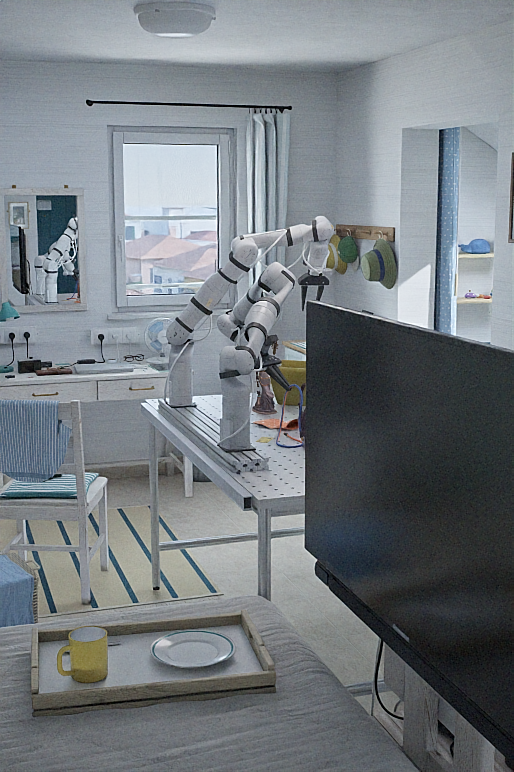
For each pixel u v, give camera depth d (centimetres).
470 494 160.9
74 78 564.3
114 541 497.2
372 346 193.7
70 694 194.8
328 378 216.3
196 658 214.7
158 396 558.4
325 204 626.8
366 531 201.5
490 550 155.9
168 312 603.4
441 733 218.1
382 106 556.7
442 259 556.4
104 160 577.8
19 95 556.2
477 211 662.6
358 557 206.2
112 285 597.5
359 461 202.9
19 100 556.7
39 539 499.7
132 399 553.8
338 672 359.2
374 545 198.1
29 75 556.1
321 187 624.0
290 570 459.6
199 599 425.8
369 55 538.3
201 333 615.0
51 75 559.9
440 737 216.4
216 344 619.4
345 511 211.5
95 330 589.6
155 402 416.5
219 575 453.4
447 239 553.0
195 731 189.2
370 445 197.3
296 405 409.2
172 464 616.3
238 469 308.2
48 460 401.7
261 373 394.8
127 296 600.4
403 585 186.5
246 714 195.9
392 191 551.3
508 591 151.4
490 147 657.6
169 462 615.5
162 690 199.0
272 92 603.2
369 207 581.2
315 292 634.9
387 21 436.0
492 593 156.0
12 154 560.5
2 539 499.5
